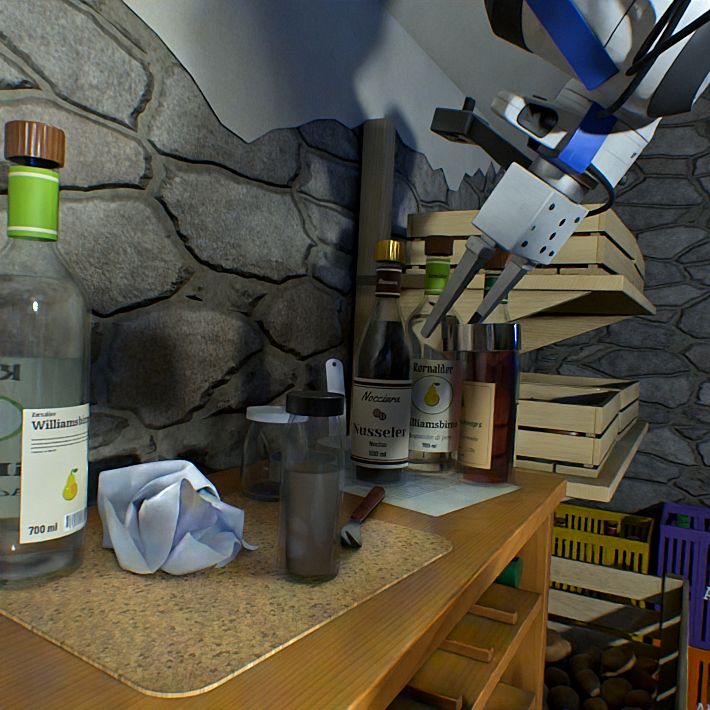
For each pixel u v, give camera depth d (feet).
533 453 3.078
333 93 3.062
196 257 2.307
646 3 1.384
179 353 2.261
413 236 3.356
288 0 2.694
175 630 1.166
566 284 2.854
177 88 2.172
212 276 2.389
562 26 1.477
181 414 2.289
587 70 1.510
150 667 1.038
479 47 4.323
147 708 0.941
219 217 2.403
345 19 3.118
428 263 2.588
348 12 3.139
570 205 1.910
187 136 2.228
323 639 1.174
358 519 1.764
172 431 2.255
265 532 1.737
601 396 3.972
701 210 6.688
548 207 1.826
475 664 2.008
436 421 2.520
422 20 3.748
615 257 3.200
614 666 4.647
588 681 4.603
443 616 1.328
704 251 6.682
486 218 1.904
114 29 1.929
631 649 5.174
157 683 0.994
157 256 2.140
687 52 1.378
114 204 1.970
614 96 1.544
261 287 2.662
